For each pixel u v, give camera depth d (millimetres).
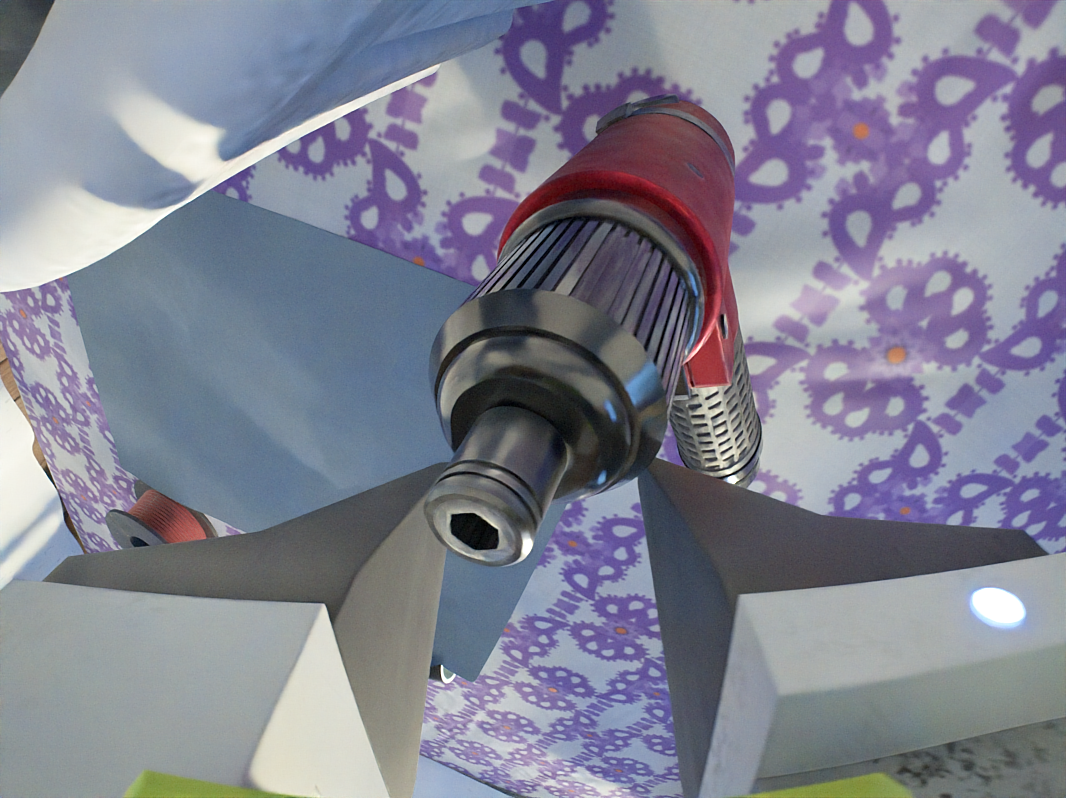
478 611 462
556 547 394
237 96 60
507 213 256
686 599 67
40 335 429
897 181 199
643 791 668
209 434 431
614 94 212
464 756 751
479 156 243
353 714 52
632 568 386
